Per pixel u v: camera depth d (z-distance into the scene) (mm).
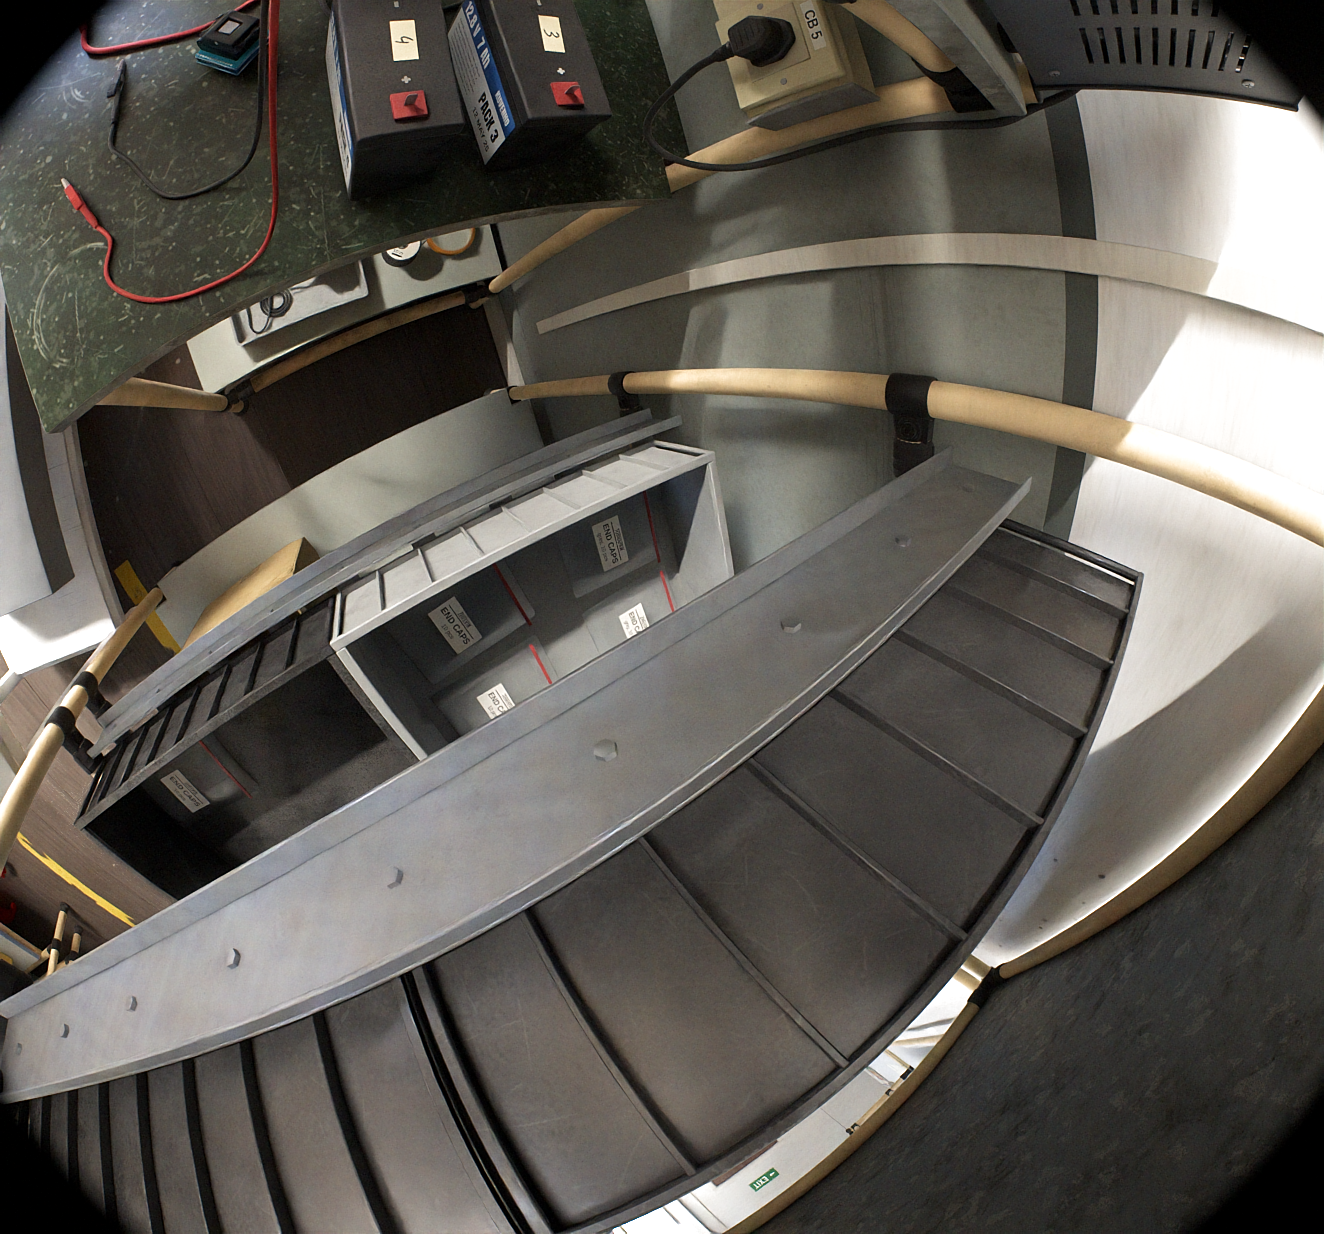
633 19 203
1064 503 272
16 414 194
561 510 427
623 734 170
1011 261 199
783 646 190
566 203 284
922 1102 350
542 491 483
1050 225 165
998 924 548
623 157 287
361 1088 78
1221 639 182
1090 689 146
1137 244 124
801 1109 67
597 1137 71
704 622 211
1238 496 116
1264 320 75
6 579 239
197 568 563
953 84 106
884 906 113
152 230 107
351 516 738
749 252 373
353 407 794
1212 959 99
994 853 113
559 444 525
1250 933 78
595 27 195
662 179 317
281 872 132
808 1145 2339
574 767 162
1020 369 250
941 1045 455
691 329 499
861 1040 82
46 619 354
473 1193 53
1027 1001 348
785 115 189
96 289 97
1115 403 200
